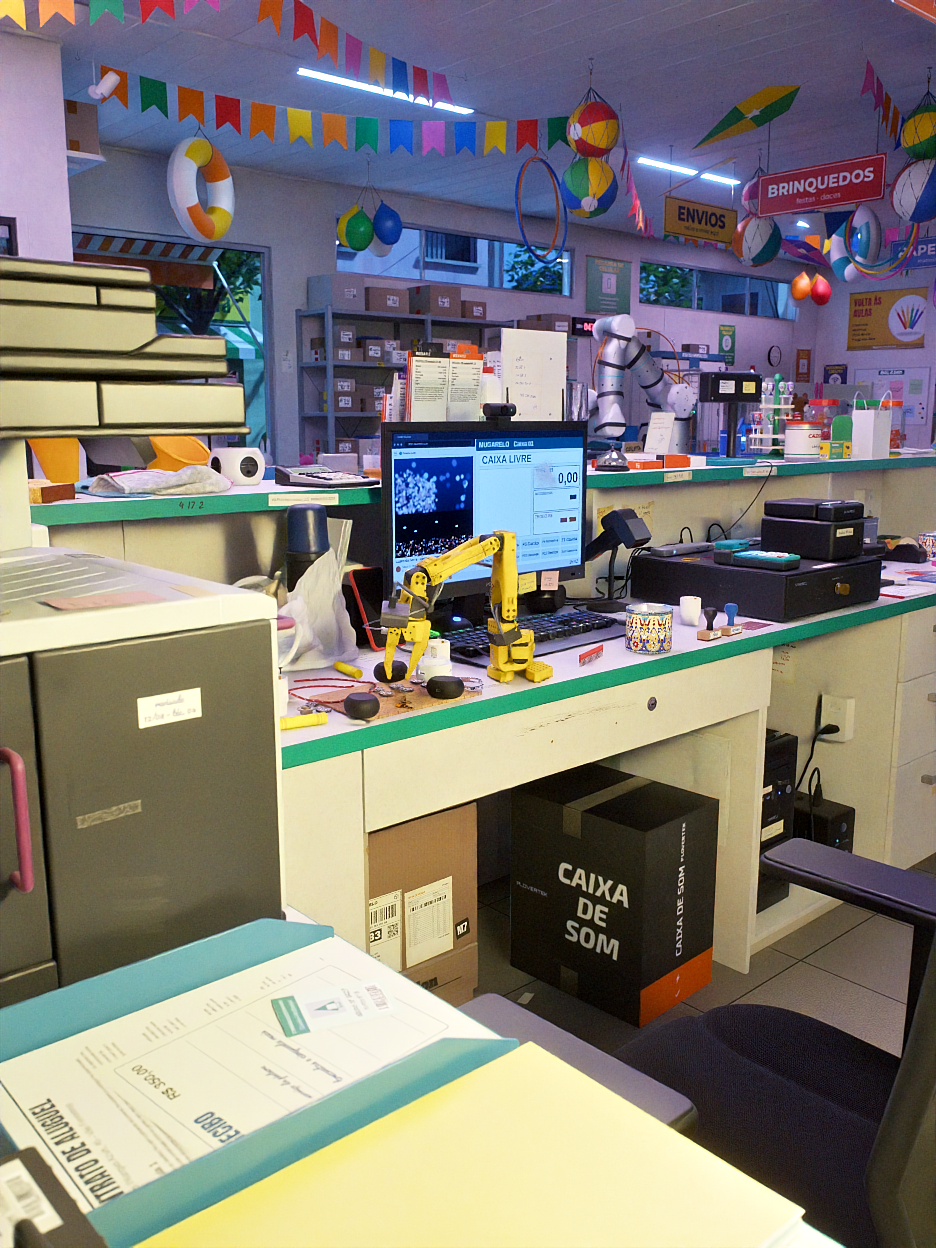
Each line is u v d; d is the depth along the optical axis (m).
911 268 8.518
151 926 0.821
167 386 0.770
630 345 4.355
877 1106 1.165
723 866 2.373
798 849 1.384
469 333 8.929
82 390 0.729
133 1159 0.625
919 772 2.772
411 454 2.017
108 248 7.807
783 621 2.278
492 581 1.772
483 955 2.453
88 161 5.206
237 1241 0.550
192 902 0.842
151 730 0.798
